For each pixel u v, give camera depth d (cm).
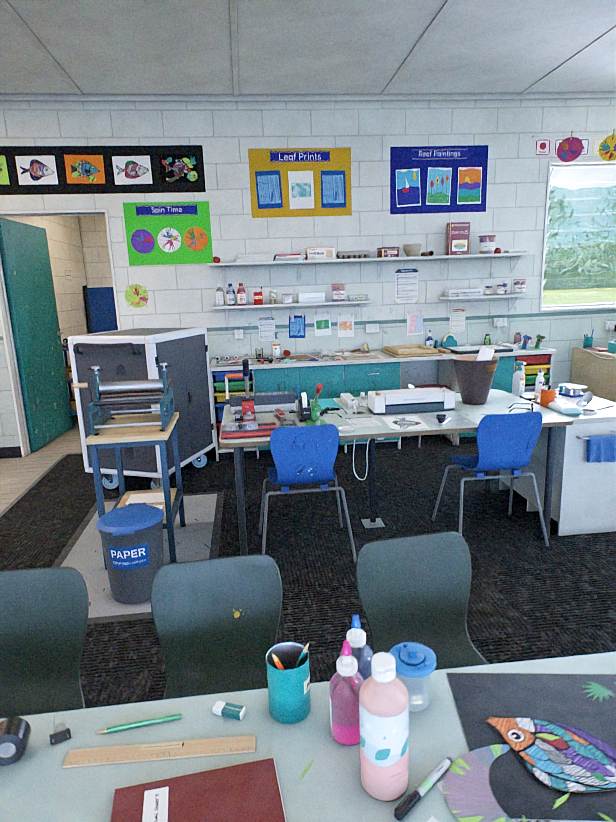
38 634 140.1
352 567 277.5
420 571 150.6
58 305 632.8
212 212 463.3
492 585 256.9
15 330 480.0
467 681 105.8
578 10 327.5
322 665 207.1
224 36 341.5
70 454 492.3
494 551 288.7
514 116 473.0
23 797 85.5
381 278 490.4
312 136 459.0
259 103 449.3
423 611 150.8
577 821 78.5
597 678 105.6
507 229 493.1
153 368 356.0
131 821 79.9
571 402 327.2
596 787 83.2
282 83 422.7
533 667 109.2
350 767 88.2
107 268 750.3
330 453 266.3
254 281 479.1
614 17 338.7
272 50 363.8
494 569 270.9
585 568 269.1
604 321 521.8
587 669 108.3
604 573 264.1
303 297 469.3
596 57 398.7
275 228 471.5
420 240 486.9
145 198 455.4
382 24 333.6
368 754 81.5
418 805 81.6
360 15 321.5
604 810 79.8
